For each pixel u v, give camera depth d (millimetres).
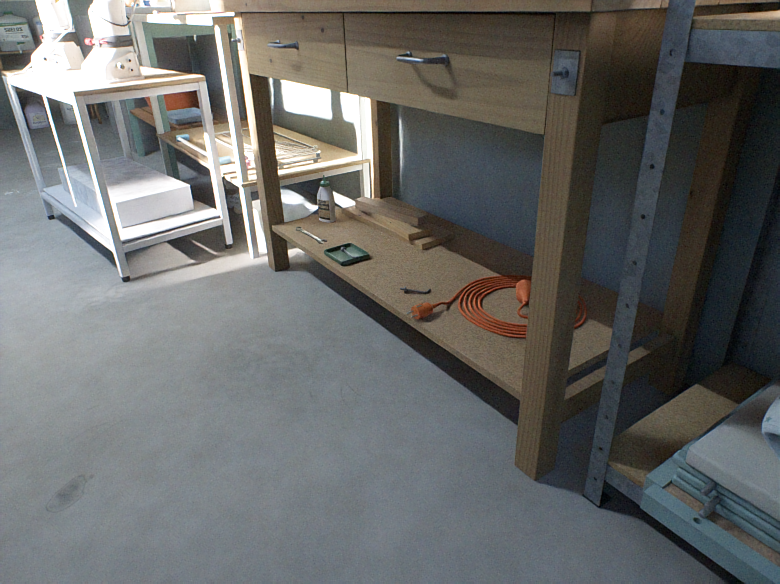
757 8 1006
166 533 1068
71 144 4139
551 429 1114
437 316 1405
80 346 1667
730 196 1192
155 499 1143
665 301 1413
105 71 1865
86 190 2288
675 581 952
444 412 1357
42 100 4835
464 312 1419
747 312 1245
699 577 957
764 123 1120
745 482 814
